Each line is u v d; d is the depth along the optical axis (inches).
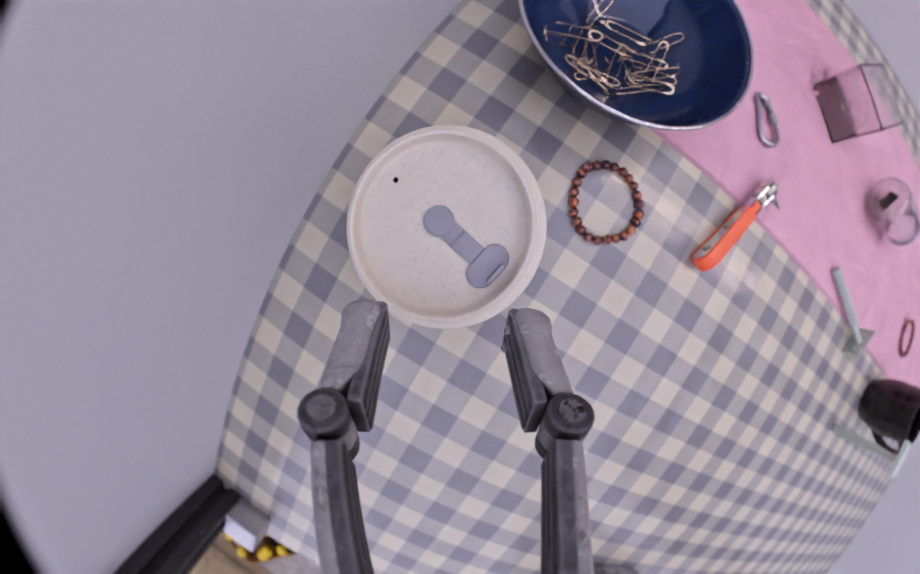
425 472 9.87
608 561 11.27
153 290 3.90
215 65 3.28
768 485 12.60
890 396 11.62
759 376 11.92
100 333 2.56
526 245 5.55
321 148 7.92
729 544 12.50
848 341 13.03
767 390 12.06
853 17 12.91
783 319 12.00
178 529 4.93
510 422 10.28
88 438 2.03
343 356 2.86
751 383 11.86
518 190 5.62
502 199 5.59
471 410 10.06
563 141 10.18
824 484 13.68
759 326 11.77
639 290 10.80
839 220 12.46
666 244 10.89
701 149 10.97
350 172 9.15
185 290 4.93
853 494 14.73
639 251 10.74
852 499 14.80
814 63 12.02
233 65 3.65
